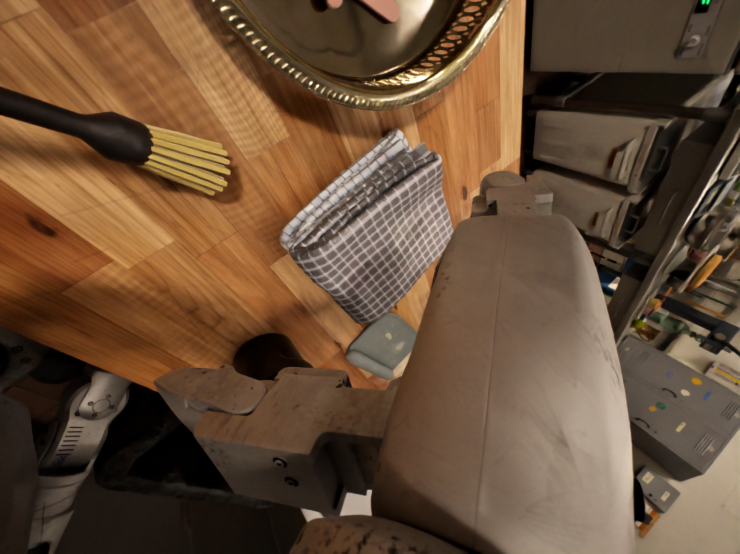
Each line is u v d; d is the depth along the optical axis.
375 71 0.273
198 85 0.211
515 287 0.056
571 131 1.519
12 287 0.211
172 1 0.185
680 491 2.683
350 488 0.076
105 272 0.237
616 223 1.603
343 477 0.075
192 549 1.257
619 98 1.442
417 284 0.476
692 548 2.456
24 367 0.345
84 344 0.254
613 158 1.426
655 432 2.661
